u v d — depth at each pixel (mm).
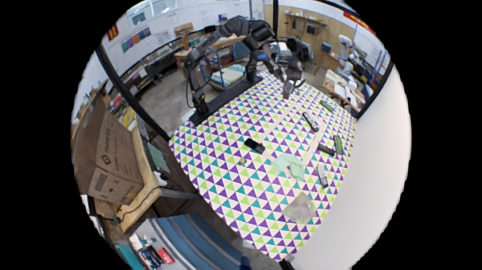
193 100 643
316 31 1735
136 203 396
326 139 630
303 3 1772
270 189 523
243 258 695
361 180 300
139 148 588
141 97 2484
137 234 285
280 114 755
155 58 2368
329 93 1891
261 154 622
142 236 288
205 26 2655
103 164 210
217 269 340
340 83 1071
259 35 242
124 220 311
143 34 1385
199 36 2877
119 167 323
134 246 213
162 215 840
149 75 2455
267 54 299
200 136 710
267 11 2076
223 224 975
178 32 2265
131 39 1171
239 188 539
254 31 236
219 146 665
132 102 367
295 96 847
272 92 879
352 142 592
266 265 655
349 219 217
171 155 1198
